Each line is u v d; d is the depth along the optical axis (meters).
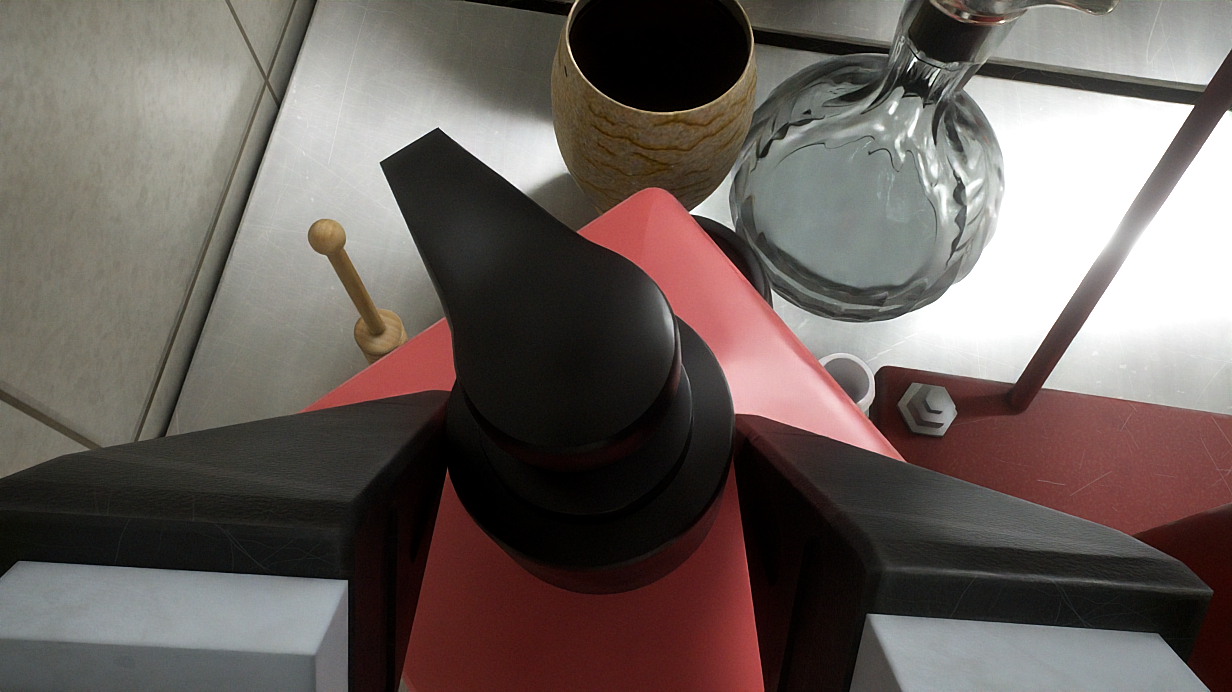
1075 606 0.068
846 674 0.070
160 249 0.378
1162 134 0.472
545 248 0.085
